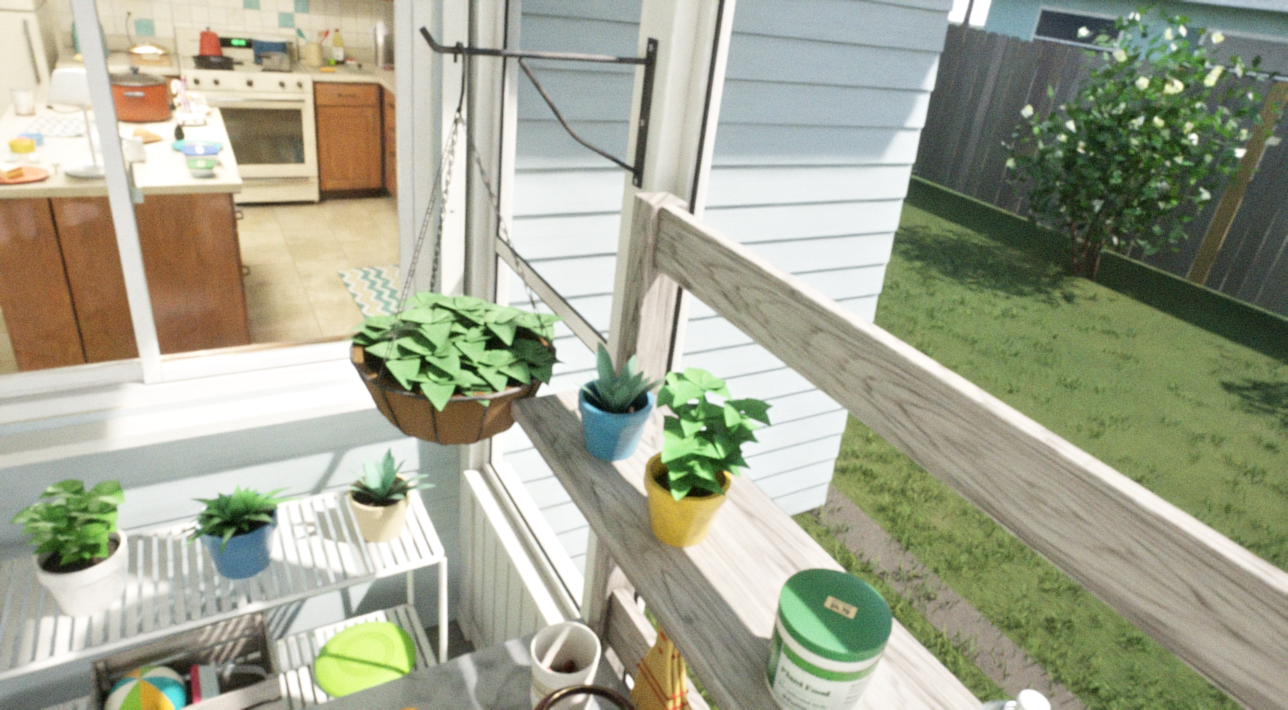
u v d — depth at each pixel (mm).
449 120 1645
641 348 1018
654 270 973
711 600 734
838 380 709
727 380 2538
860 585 646
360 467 1984
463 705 1109
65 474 1627
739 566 781
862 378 682
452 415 979
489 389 980
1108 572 509
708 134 1040
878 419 672
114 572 1437
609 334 1244
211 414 1688
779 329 772
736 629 705
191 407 1702
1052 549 542
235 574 1557
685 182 1061
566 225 1983
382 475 1721
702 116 1023
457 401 953
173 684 1658
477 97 1644
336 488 1977
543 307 2055
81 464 1635
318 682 1844
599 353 947
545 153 1863
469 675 1155
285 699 1805
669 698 969
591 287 2099
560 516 2416
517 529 1874
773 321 779
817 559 805
